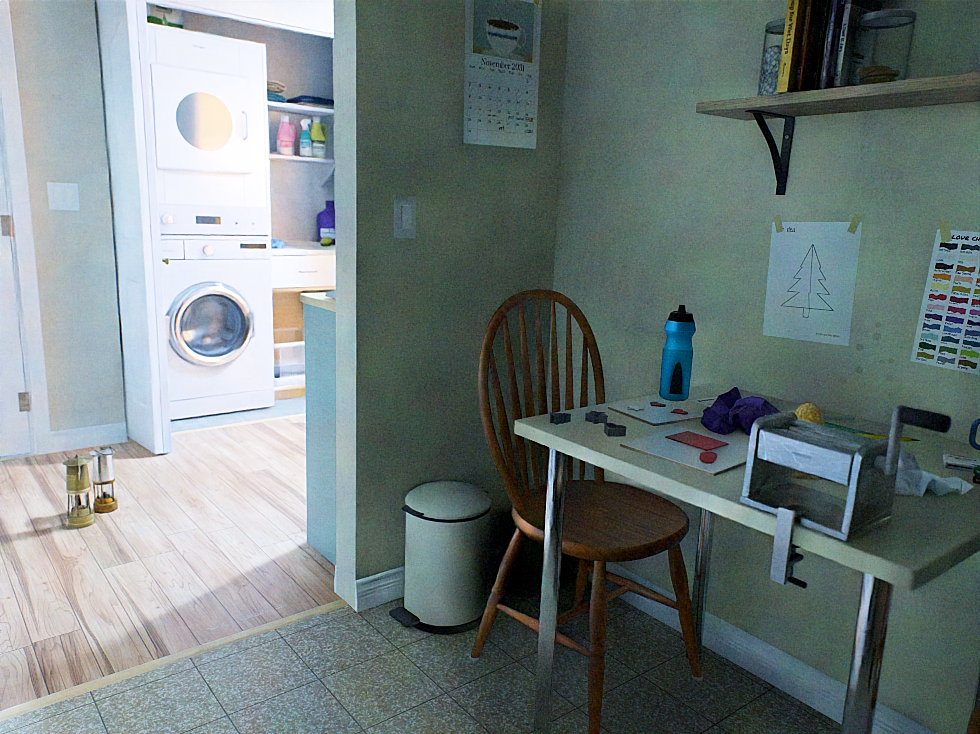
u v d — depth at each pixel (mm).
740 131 1898
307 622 2167
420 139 2075
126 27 3102
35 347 3366
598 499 1990
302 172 4985
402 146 2045
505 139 2253
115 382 3608
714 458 1328
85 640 2052
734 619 2059
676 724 1803
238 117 3888
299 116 4904
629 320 2243
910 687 1711
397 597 2312
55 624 2123
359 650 2042
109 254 3490
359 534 2197
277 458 3516
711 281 2006
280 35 4736
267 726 1742
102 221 3447
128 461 3408
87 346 3506
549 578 1630
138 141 3187
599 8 2218
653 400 1769
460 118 2143
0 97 3140
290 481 3237
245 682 1894
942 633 1645
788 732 1796
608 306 2303
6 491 3030
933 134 1560
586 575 2206
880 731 1761
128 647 2025
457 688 1899
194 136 3774
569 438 1472
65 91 3271
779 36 1796
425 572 2104
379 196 2030
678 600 1934
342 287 2100
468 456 2400
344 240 2063
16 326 3323
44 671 1918
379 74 1965
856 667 1105
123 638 2065
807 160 1770
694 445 1427
